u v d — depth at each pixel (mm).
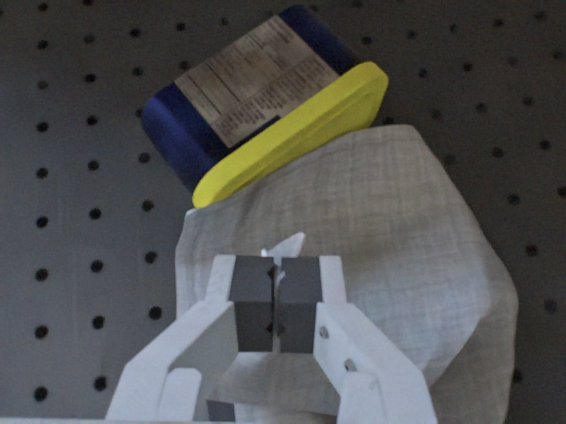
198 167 147
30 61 218
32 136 205
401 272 175
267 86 154
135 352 175
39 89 213
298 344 94
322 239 189
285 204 186
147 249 188
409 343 161
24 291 183
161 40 222
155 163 201
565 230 192
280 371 117
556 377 173
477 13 228
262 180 156
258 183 155
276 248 117
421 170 191
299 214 190
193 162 148
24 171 200
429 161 191
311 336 92
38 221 194
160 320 179
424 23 225
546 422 168
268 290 89
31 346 176
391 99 212
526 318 180
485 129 207
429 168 191
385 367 71
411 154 191
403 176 191
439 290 164
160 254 188
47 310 180
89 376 173
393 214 189
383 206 191
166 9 228
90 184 198
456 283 163
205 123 150
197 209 141
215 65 158
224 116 151
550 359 175
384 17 227
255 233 187
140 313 180
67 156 202
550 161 202
